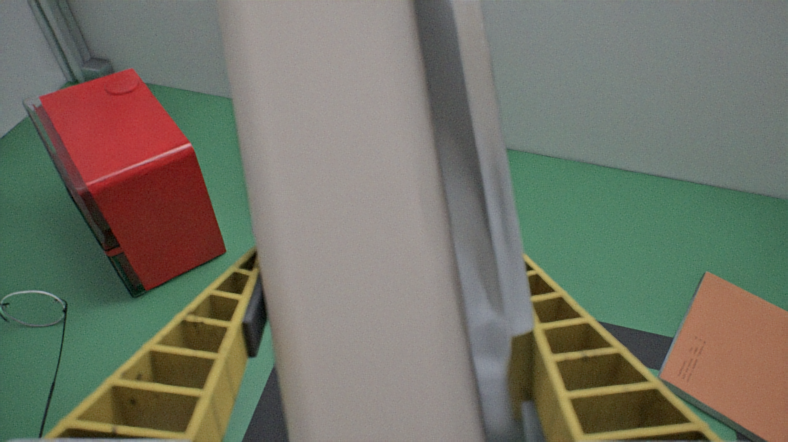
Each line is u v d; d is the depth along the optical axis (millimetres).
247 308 113
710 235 580
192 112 683
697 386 449
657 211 601
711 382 452
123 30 666
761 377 456
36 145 628
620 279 535
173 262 493
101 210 408
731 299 509
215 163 621
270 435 416
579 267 542
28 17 637
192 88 712
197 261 512
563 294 118
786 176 603
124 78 476
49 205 566
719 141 589
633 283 532
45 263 516
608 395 93
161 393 92
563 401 91
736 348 474
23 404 424
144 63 698
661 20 507
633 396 94
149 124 439
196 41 652
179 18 633
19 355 452
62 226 548
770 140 574
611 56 545
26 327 469
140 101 459
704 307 501
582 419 95
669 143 606
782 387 451
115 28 666
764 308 504
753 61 516
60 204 568
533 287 127
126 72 487
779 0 471
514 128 640
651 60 539
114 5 640
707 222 593
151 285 494
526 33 548
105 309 485
